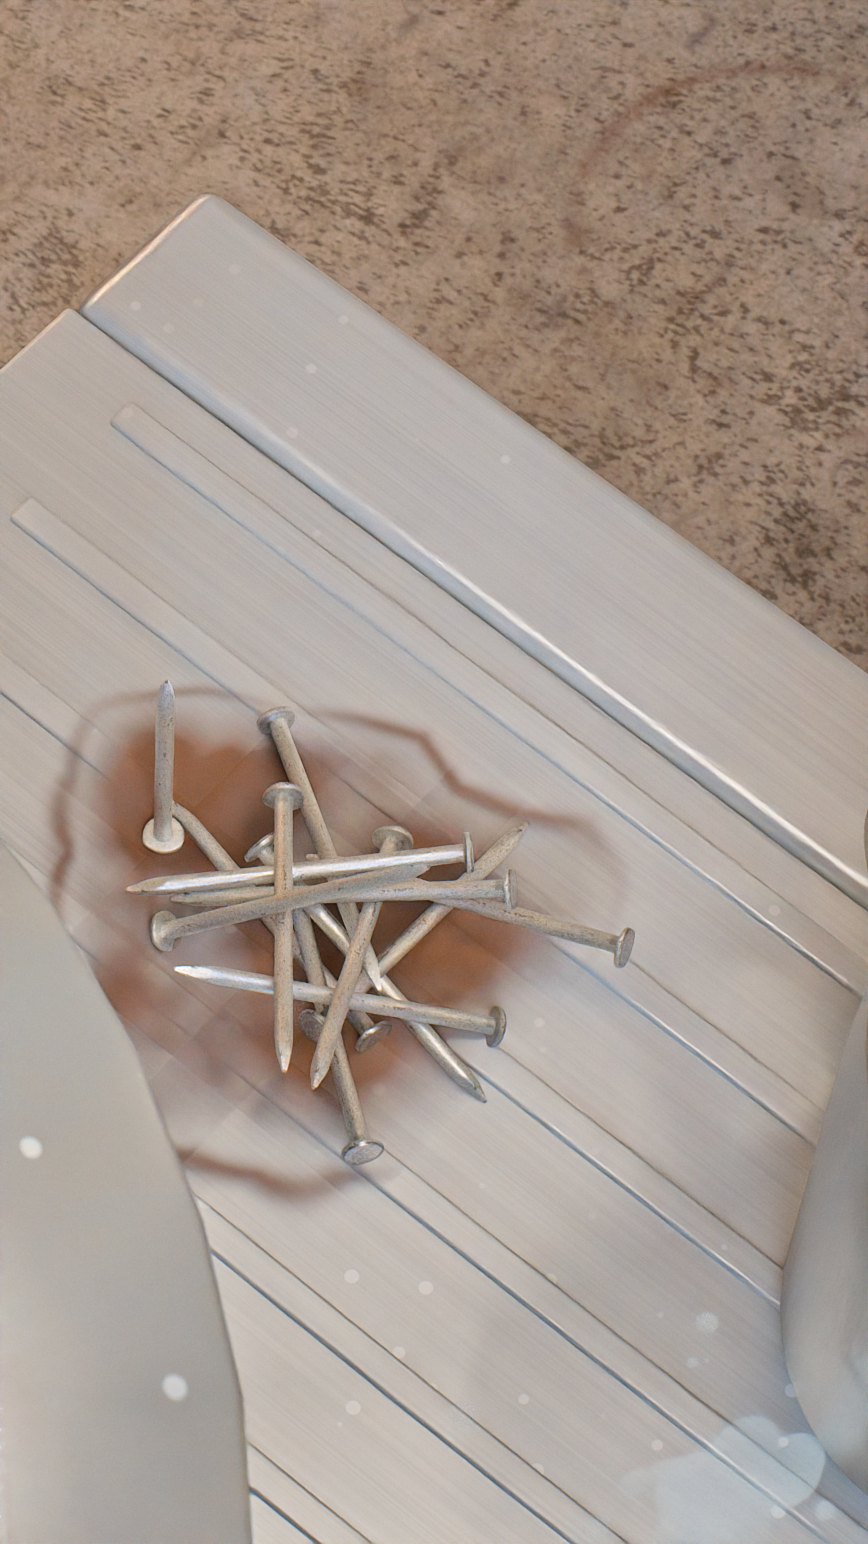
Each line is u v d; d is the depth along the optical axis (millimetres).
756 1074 892
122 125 2124
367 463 976
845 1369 800
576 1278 868
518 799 929
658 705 942
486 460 976
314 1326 861
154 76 2140
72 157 2113
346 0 2166
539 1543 837
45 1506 408
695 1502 841
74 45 2151
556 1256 871
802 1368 837
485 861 915
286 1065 860
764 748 936
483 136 2120
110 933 910
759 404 2035
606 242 2086
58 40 2152
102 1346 421
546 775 933
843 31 2157
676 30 2157
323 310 999
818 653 949
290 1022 868
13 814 927
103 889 918
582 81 2139
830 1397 821
